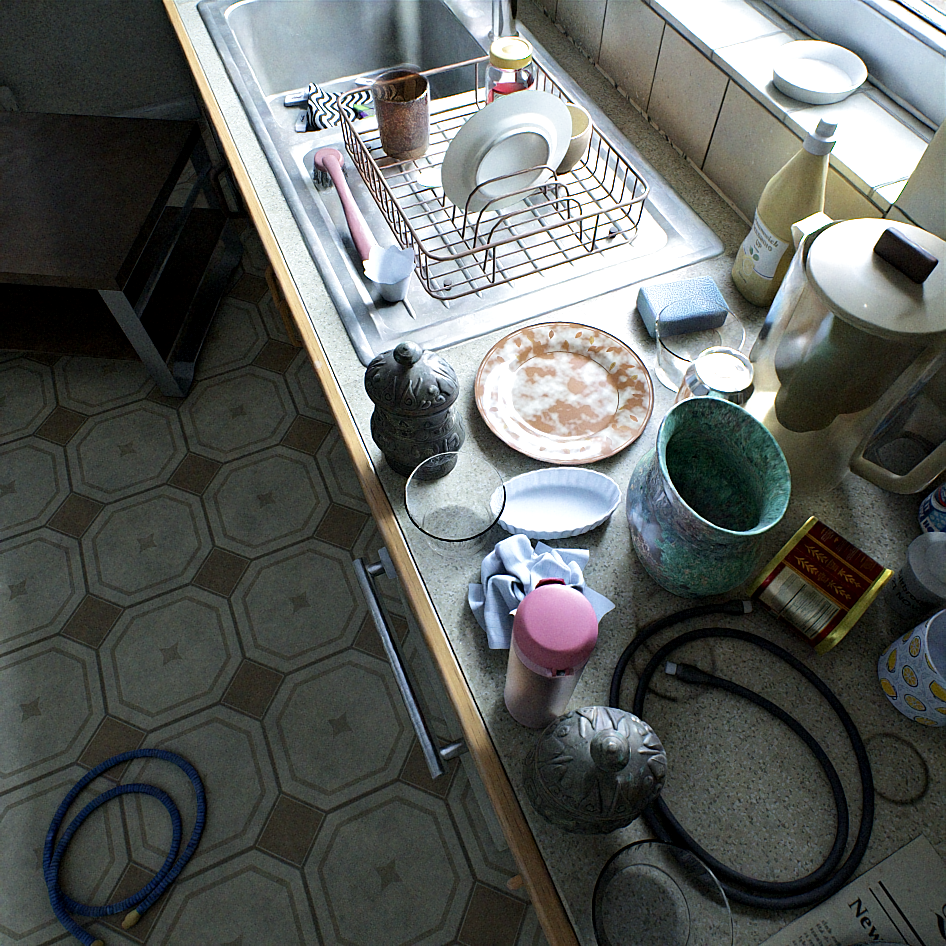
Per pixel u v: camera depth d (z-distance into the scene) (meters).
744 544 0.575
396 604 1.621
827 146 0.703
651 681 0.628
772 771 0.588
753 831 0.565
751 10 0.946
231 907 1.311
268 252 0.924
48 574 1.665
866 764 0.583
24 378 1.978
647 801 0.455
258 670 1.543
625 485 0.735
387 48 1.428
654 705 0.617
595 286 0.883
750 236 0.835
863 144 0.790
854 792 0.580
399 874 1.337
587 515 0.712
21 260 1.591
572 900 0.541
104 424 1.893
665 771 0.464
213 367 1.995
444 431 0.674
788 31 0.918
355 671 1.540
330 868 1.343
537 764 0.472
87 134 1.840
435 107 1.090
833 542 0.638
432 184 0.972
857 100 0.835
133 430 1.882
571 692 0.532
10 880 1.336
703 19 0.935
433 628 0.655
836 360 0.579
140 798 1.409
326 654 1.560
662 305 0.826
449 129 1.046
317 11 1.326
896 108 0.826
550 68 1.145
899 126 0.808
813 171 0.724
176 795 1.412
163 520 1.739
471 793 1.411
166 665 1.550
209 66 1.159
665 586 0.669
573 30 1.175
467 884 1.328
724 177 0.959
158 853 1.358
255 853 1.357
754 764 0.591
